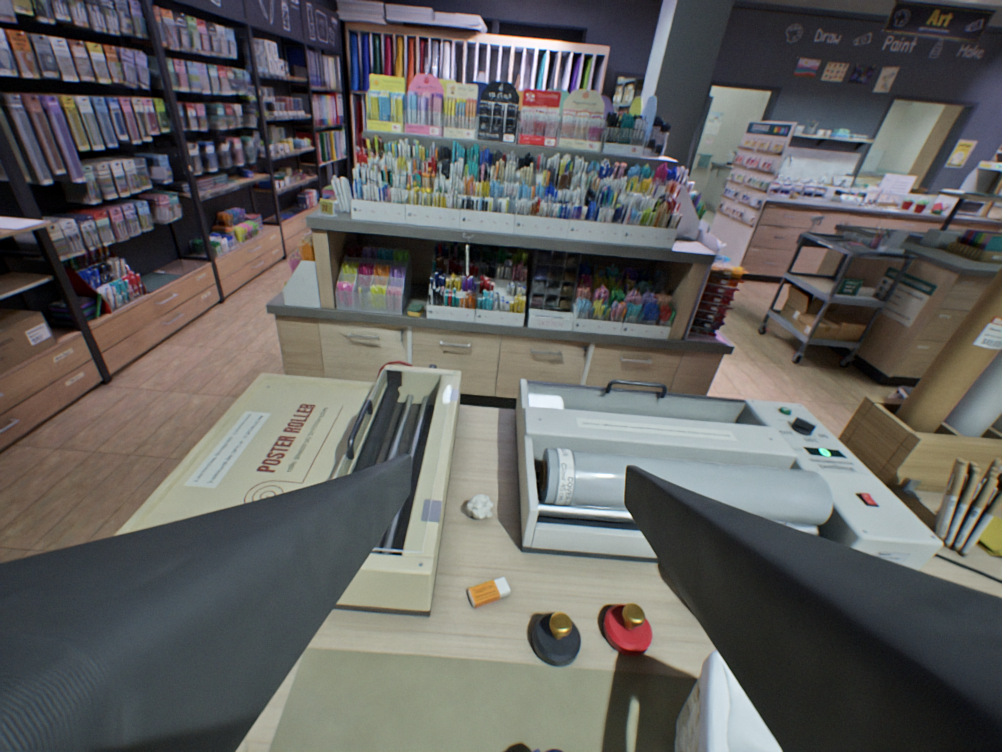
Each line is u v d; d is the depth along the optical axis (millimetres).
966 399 866
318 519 80
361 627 579
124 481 1886
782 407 929
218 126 3332
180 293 2992
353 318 2223
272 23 3865
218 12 3126
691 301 2130
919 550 662
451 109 2034
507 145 2010
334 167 6255
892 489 898
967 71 6226
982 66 6191
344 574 92
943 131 6859
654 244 2012
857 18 5952
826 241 3169
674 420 852
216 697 52
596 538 673
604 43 6200
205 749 51
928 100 6414
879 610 50
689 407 969
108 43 2546
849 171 6907
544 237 1998
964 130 6602
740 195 5166
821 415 2797
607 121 2034
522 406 869
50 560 54
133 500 1806
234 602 56
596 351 2300
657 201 1956
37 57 2000
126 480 1892
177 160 3180
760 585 66
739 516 87
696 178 9419
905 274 3068
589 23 6089
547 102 2037
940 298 2819
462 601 620
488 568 668
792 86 6388
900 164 10336
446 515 747
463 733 489
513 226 1991
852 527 670
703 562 85
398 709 503
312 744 470
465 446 903
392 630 579
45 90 2218
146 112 2625
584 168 1993
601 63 5965
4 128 1866
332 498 90
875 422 928
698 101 3819
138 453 2033
